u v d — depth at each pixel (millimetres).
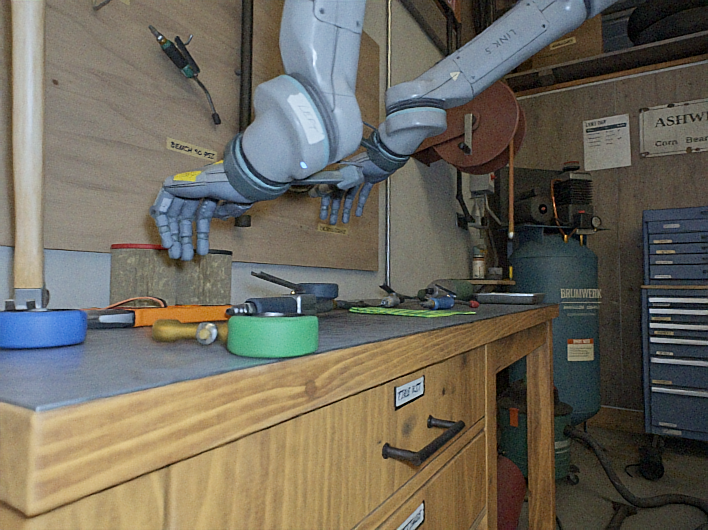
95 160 799
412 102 573
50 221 734
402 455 424
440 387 566
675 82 3001
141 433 203
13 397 180
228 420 247
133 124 862
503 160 1960
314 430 343
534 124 3443
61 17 756
